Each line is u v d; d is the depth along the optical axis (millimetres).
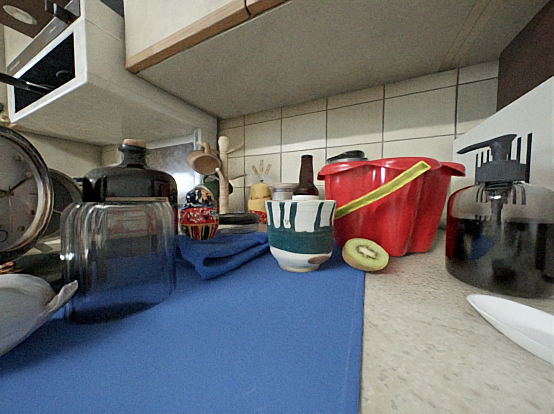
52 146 945
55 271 151
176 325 113
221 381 79
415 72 444
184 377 80
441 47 369
